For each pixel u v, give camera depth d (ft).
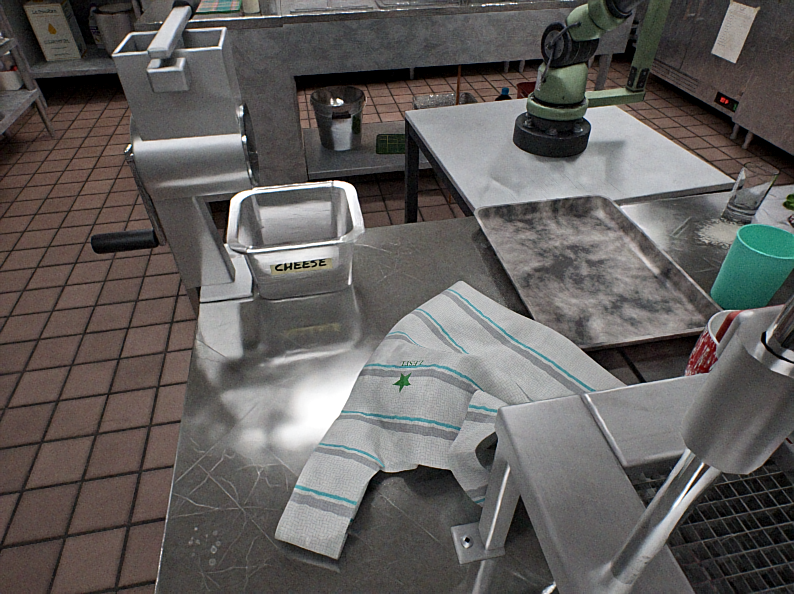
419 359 1.749
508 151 3.755
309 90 12.714
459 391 1.712
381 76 13.480
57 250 7.587
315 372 1.971
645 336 1.985
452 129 4.070
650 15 3.528
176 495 1.595
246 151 1.869
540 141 3.625
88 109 11.900
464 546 1.447
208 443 1.736
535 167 3.558
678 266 2.319
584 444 1.059
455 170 3.537
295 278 2.218
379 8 6.438
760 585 0.903
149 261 7.361
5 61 10.279
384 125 9.066
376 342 2.090
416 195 4.837
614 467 1.019
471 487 1.412
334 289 2.310
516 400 1.614
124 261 7.358
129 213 8.363
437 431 1.602
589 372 1.859
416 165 4.629
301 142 7.297
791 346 0.477
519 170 3.526
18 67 9.733
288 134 7.186
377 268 2.466
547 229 2.700
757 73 9.014
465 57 6.938
